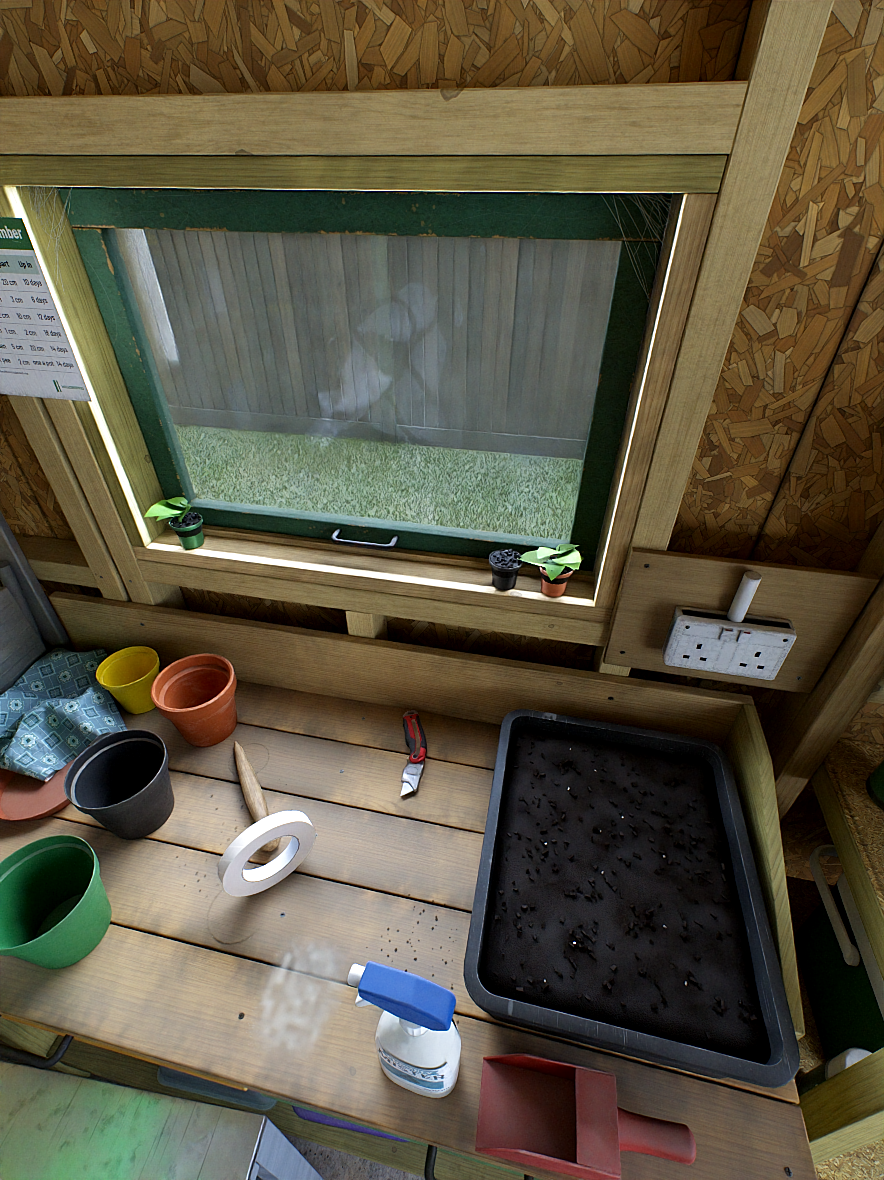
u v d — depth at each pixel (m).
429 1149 0.629
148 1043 0.629
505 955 0.617
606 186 0.517
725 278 0.539
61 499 0.905
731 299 0.548
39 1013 0.651
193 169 0.581
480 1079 0.604
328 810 0.854
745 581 0.696
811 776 0.859
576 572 0.858
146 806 0.780
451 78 0.550
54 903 0.738
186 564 0.937
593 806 0.758
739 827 0.712
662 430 0.637
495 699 0.944
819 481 0.707
